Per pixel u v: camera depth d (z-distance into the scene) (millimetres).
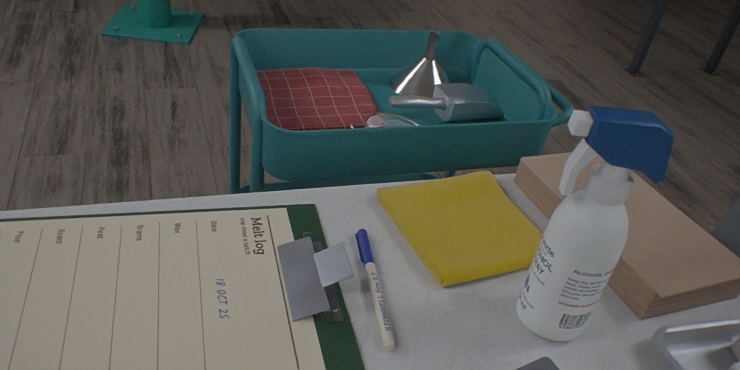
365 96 929
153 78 2401
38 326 482
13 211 591
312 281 549
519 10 3679
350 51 995
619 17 3822
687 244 629
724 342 567
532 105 881
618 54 3288
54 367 454
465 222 652
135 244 570
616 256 487
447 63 1063
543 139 829
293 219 631
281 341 501
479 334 540
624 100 2811
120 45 2599
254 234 603
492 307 569
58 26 2672
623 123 432
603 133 437
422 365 505
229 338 497
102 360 464
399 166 779
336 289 558
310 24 3067
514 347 533
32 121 2050
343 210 659
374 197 685
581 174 714
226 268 560
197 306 519
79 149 1956
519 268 607
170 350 480
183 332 495
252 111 730
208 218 614
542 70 2973
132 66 2460
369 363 499
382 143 749
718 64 3363
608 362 533
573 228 480
